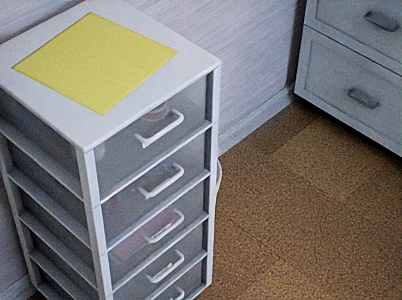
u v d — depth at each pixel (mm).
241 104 2447
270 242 2242
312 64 2436
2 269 1956
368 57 2231
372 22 2110
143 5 1810
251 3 2165
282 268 2175
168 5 1883
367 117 2380
